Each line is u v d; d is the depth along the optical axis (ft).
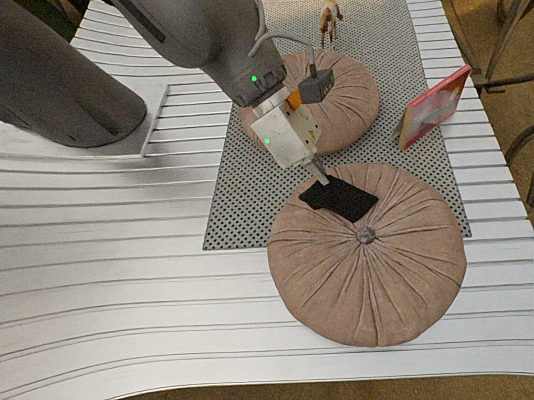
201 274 2.026
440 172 2.349
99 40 3.424
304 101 1.254
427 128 2.500
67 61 2.338
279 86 1.394
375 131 2.603
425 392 3.636
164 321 1.881
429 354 1.716
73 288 2.069
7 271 2.163
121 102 2.598
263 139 1.405
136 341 1.832
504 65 6.642
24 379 1.810
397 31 3.357
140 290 1.990
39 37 2.263
